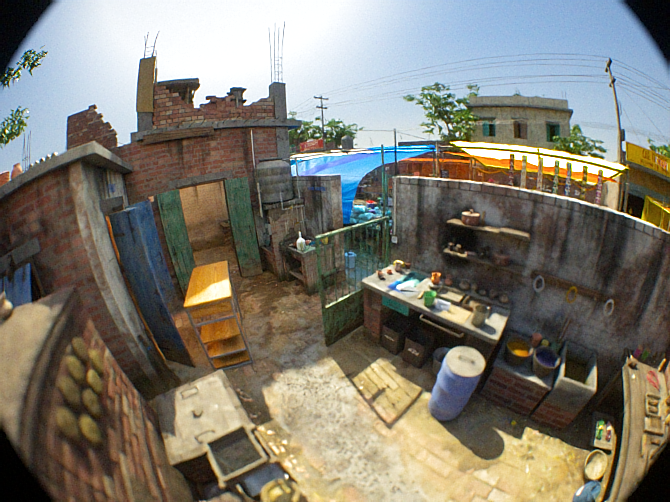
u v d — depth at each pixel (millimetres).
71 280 1063
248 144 4032
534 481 718
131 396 1002
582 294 1265
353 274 4565
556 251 1452
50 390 252
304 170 6229
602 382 1014
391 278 2568
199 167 3540
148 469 600
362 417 1787
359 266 4903
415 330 2468
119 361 1448
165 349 2234
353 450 1470
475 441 1331
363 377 2250
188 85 5644
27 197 583
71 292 726
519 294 1821
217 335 2250
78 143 2986
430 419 1665
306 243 3907
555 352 1327
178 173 3308
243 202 4145
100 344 902
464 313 1838
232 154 3883
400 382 2137
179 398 1381
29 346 245
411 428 1615
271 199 3943
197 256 6001
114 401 746
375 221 2662
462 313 1843
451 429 1515
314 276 3861
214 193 6364
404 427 1634
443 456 1286
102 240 1399
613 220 939
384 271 2743
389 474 1224
